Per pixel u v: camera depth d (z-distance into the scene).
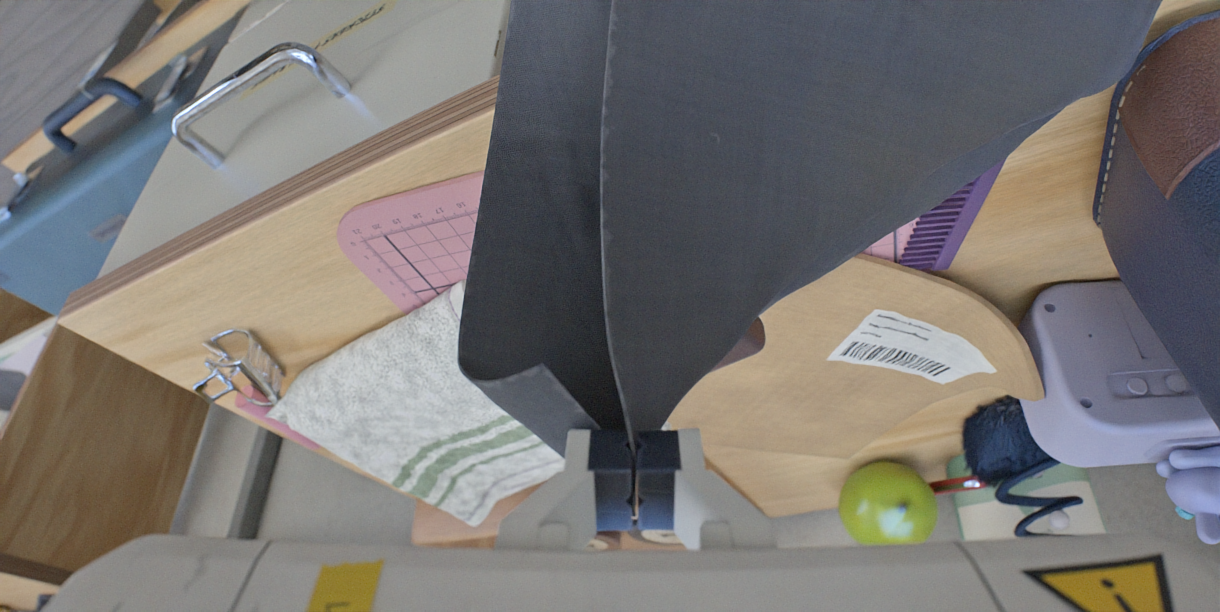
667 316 0.174
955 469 0.476
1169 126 0.182
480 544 0.605
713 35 0.186
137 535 0.992
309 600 0.106
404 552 0.117
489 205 0.202
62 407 0.945
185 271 0.320
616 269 0.166
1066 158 0.245
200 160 0.392
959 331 0.317
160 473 1.052
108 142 0.656
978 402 0.412
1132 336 0.284
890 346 0.344
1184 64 0.181
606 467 0.149
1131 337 0.284
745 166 0.189
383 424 0.376
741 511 0.133
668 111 0.180
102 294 0.343
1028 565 0.106
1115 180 0.222
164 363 0.398
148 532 1.009
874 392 0.391
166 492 1.052
